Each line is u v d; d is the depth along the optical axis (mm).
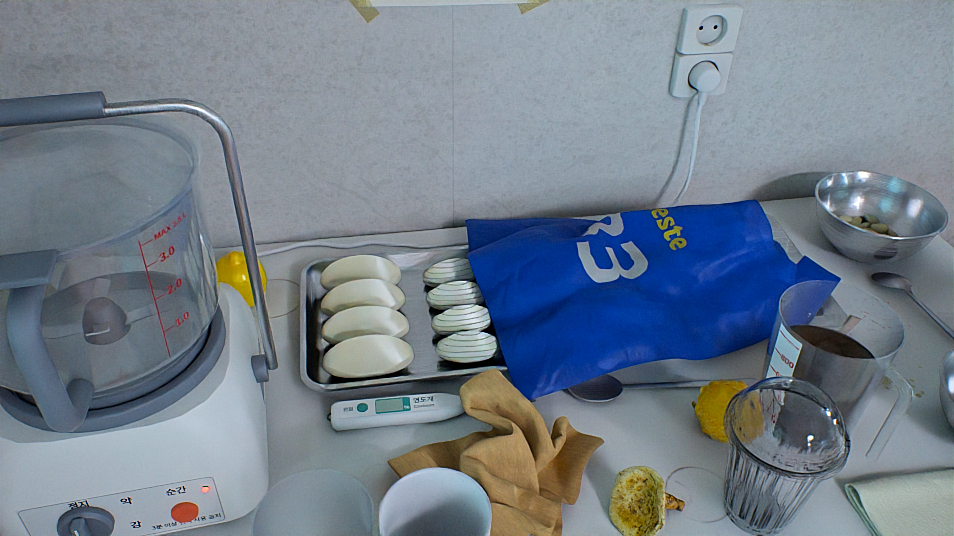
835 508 728
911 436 797
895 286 966
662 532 704
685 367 870
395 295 911
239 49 895
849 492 738
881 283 978
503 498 671
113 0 840
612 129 1044
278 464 756
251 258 658
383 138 994
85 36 857
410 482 607
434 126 996
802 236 1073
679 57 983
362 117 972
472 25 925
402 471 730
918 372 870
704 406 759
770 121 1080
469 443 725
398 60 935
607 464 763
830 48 1027
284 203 1027
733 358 882
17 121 540
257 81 921
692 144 1081
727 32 972
